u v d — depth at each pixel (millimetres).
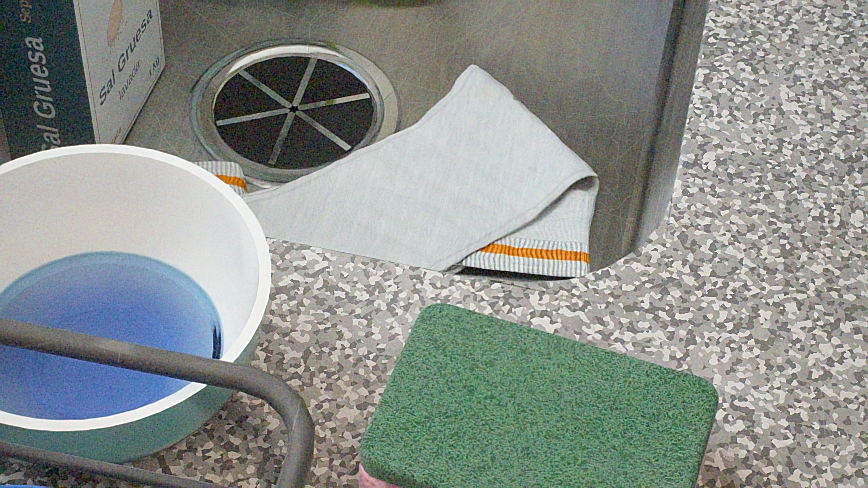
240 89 919
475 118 897
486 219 856
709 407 512
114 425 478
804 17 677
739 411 551
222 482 526
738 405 552
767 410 552
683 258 593
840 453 542
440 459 496
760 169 622
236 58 933
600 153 898
